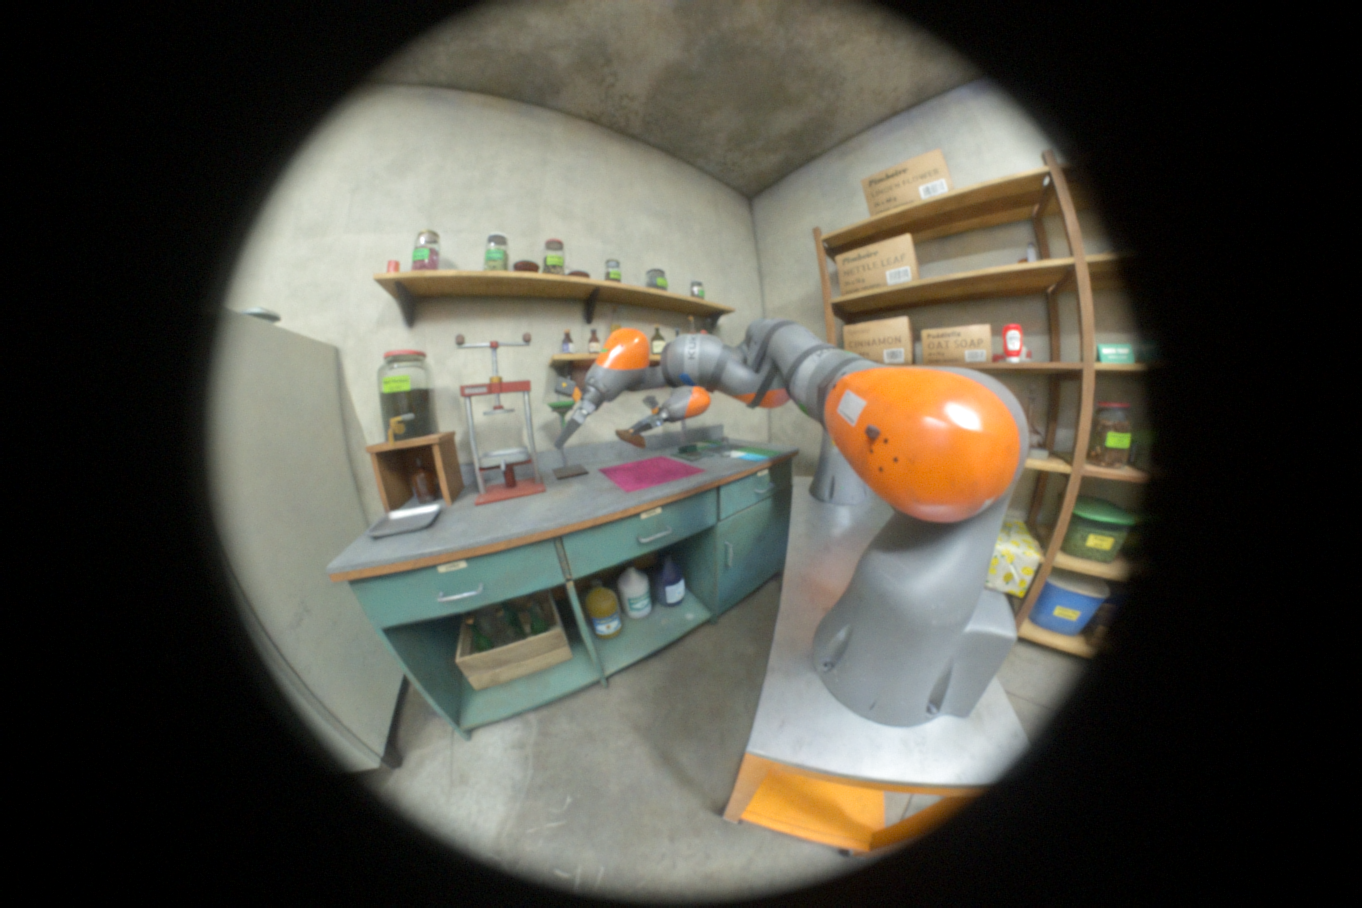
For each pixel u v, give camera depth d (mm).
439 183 621
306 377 379
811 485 936
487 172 727
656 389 1407
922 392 167
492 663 608
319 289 431
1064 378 427
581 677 712
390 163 461
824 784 266
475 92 541
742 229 1719
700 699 694
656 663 869
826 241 1083
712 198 1514
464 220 733
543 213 927
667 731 574
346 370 557
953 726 119
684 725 594
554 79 614
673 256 1381
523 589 558
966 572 164
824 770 135
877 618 214
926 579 187
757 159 1286
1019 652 406
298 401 349
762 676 761
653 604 1133
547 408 1080
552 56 492
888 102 619
